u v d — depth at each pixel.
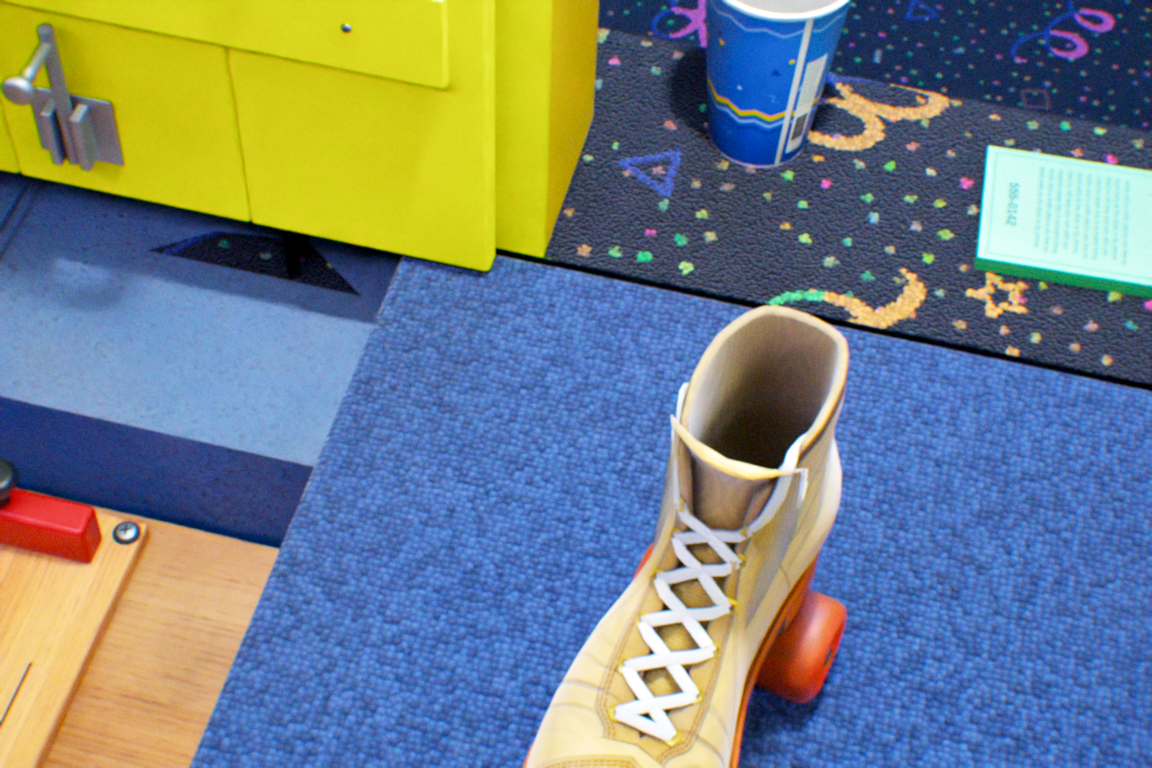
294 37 1.012
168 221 1.251
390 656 0.981
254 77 1.054
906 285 1.144
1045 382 1.103
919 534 1.037
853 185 1.192
